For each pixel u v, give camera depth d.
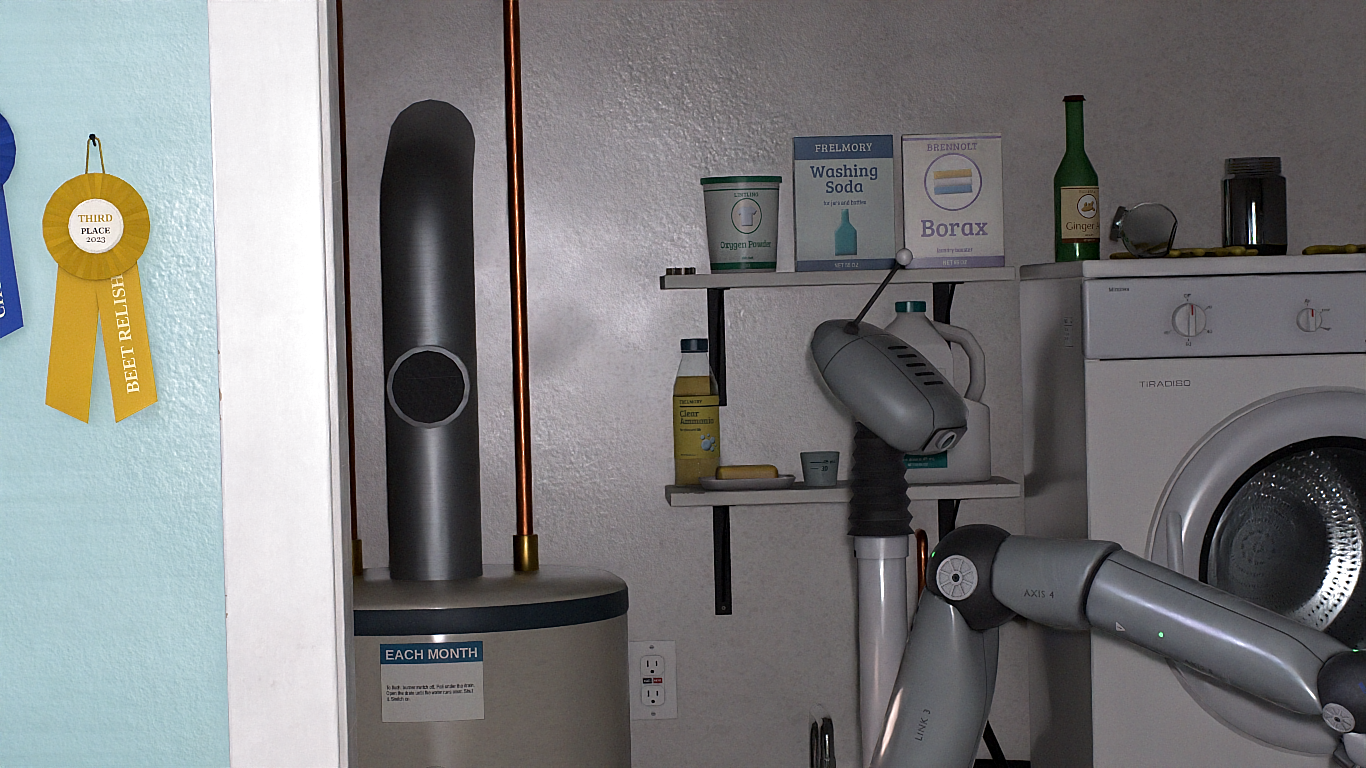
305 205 2.510
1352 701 3.001
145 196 2.521
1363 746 3.019
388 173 4.402
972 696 3.218
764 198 4.569
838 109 4.714
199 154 2.522
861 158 4.615
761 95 4.709
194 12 2.519
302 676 2.519
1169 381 4.070
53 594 2.525
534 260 4.701
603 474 4.713
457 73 4.689
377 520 4.701
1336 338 4.073
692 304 4.712
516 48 4.464
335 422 2.531
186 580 2.529
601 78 4.698
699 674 4.726
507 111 4.469
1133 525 4.072
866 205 4.617
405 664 4.155
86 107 2.517
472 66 4.690
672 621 4.722
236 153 2.507
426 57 4.687
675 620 4.723
